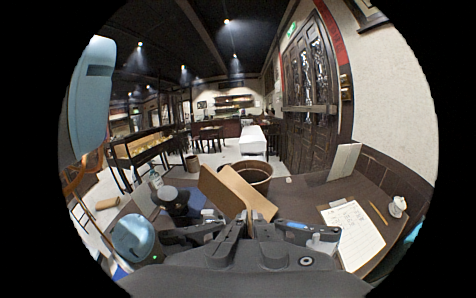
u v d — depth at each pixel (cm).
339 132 67.4
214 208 37.2
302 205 35.2
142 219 8.6
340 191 36.6
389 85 14.6
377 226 11.5
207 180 14.4
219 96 444.9
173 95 315.1
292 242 6.2
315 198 37.1
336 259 11.1
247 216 10.4
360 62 27.9
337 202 30.2
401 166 13.9
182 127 395.0
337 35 31.5
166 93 271.1
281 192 44.4
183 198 24.8
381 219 12.4
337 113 65.6
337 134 70.2
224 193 13.8
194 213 33.6
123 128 312.8
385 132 25.4
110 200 66.7
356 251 9.4
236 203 13.8
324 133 87.7
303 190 43.3
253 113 489.9
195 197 42.4
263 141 124.3
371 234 10.7
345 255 10.5
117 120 263.6
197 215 32.9
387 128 23.6
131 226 6.4
